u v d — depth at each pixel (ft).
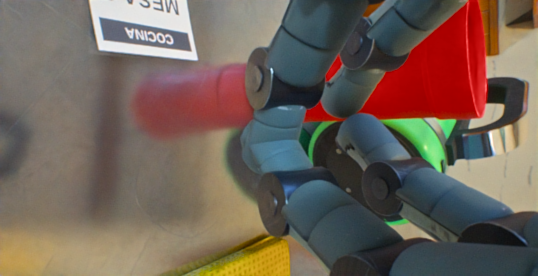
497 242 0.244
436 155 1.089
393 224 1.252
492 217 0.261
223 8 1.026
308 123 1.376
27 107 0.629
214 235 0.963
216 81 0.991
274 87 0.276
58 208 0.662
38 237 0.635
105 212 0.731
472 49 0.923
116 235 0.747
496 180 5.144
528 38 5.101
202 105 0.946
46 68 0.655
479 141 1.156
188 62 0.916
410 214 0.318
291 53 0.255
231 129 1.031
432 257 0.166
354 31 0.362
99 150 0.726
